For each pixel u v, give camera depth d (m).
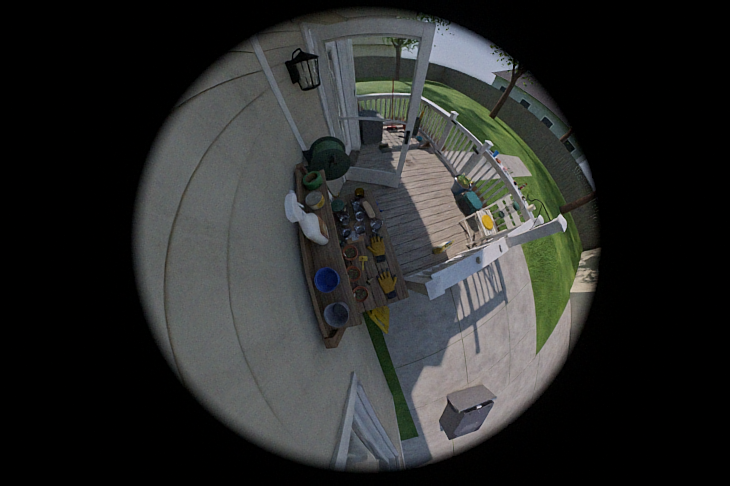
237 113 0.172
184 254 0.082
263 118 0.315
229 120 0.152
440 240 1.773
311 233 0.400
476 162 1.472
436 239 1.779
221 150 0.155
